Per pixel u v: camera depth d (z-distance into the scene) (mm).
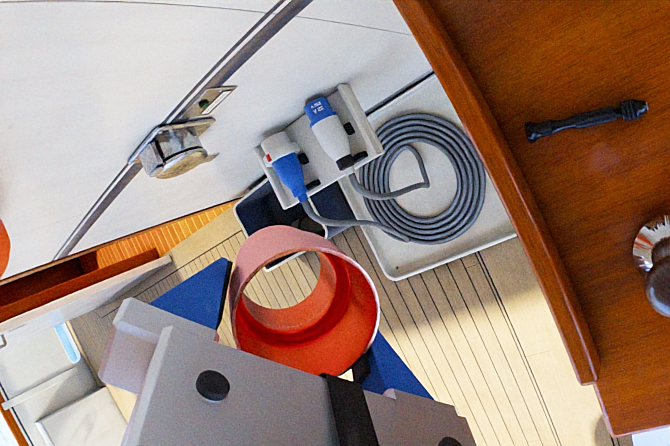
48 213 774
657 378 330
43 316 1754
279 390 85
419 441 91
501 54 340
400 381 132
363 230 1479
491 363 1423
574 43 305
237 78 660
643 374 337
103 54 419
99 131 584
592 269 345
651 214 306
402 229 1421
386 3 635
